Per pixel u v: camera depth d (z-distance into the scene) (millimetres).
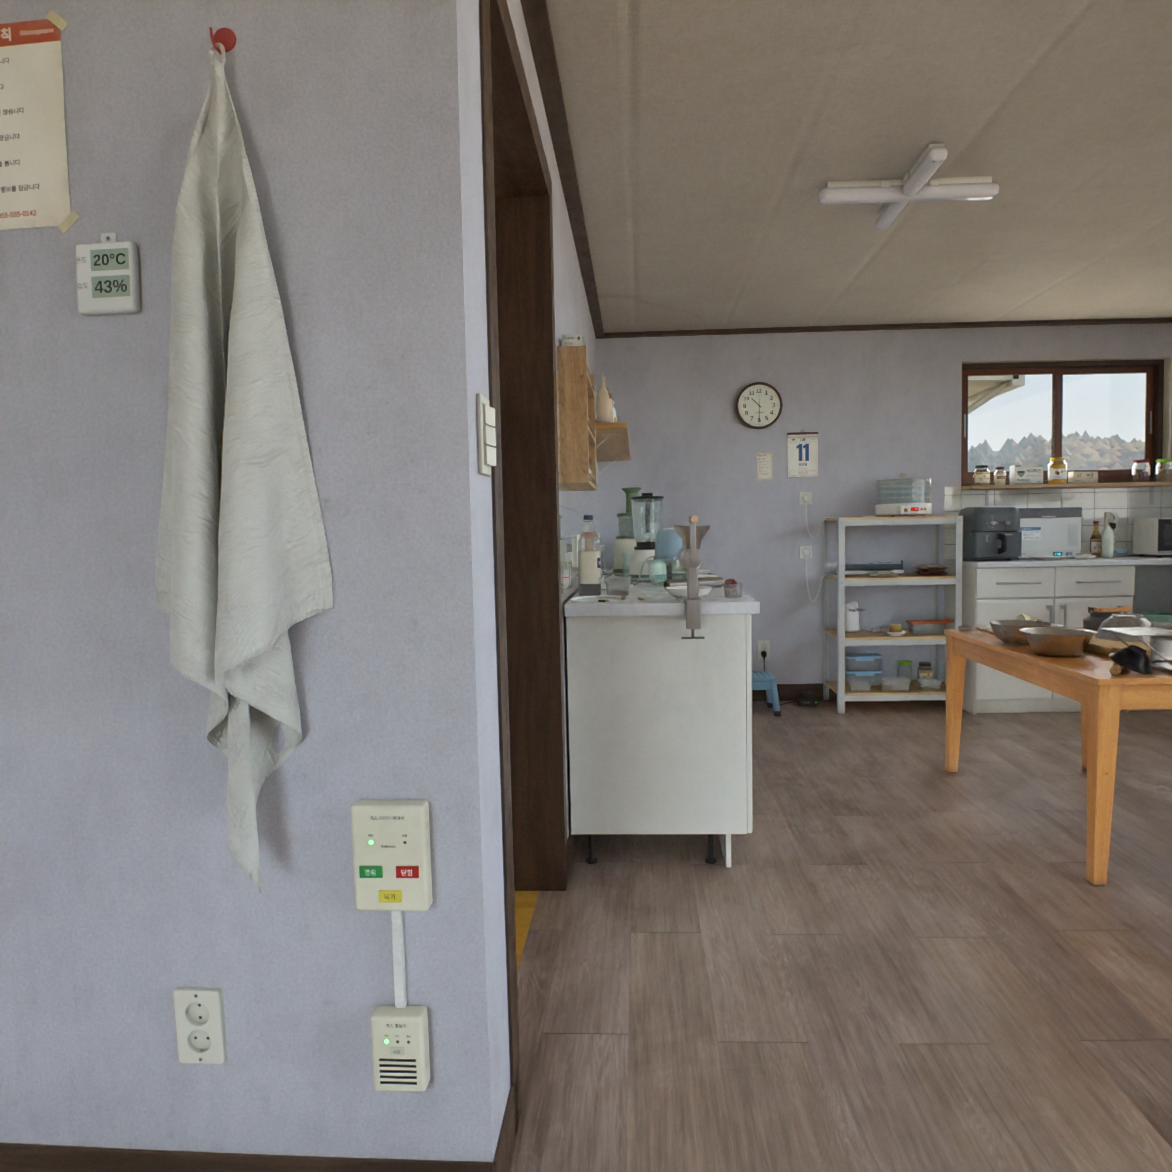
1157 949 2000
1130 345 4809
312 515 1173
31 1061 1269
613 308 4383
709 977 1939
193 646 1075
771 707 4873
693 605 2437
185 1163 1261
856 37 1973
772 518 4994
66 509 1201
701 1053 1654
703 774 2556
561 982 1932
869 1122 1444
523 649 2386
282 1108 1251
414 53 1128
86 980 1254
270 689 1146
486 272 1316
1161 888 2335
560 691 2389
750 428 4963
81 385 1187
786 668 5055
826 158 2633
